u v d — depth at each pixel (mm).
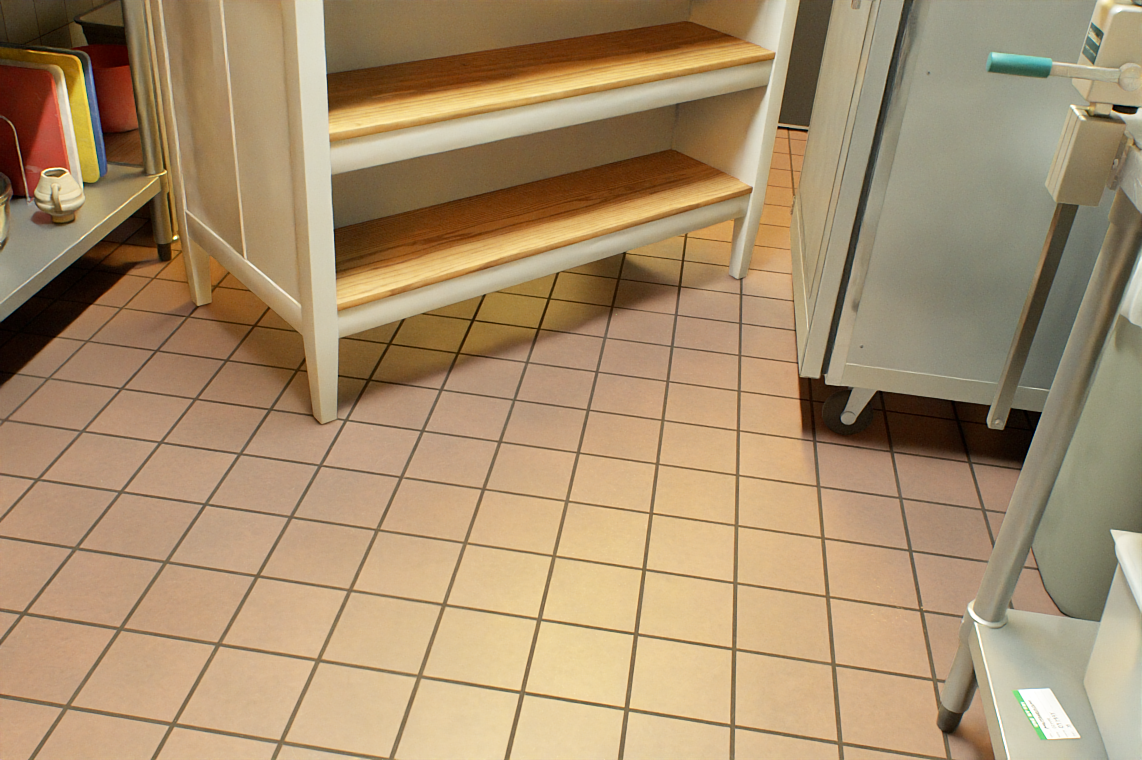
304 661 1617
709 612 1765
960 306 1979
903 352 2042
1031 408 2065
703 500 2012
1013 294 1954
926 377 2062
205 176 2204
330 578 1769
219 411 2140
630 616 1745
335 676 1597
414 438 2111
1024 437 2268
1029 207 1869
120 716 1510
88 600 1690
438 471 2029
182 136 2237
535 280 2710
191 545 1811
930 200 1886
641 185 2601
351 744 1498
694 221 2569
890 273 1965
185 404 2152
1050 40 1726
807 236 2279
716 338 2529
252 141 1980
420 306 2145
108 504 1883
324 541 1843
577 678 1627
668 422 2221
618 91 2225
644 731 1553
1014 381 1245
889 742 1568
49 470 1950
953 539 1968
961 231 1907
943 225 1906
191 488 1936
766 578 1844
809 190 2357
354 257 2172
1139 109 1157
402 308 2118
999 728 1320
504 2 2294
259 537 1840
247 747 1482
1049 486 1346
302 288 1986
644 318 2585
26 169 2336
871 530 1973
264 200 2016
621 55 2360
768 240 3014
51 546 1785
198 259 2417
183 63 2121
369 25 2118
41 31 3106
